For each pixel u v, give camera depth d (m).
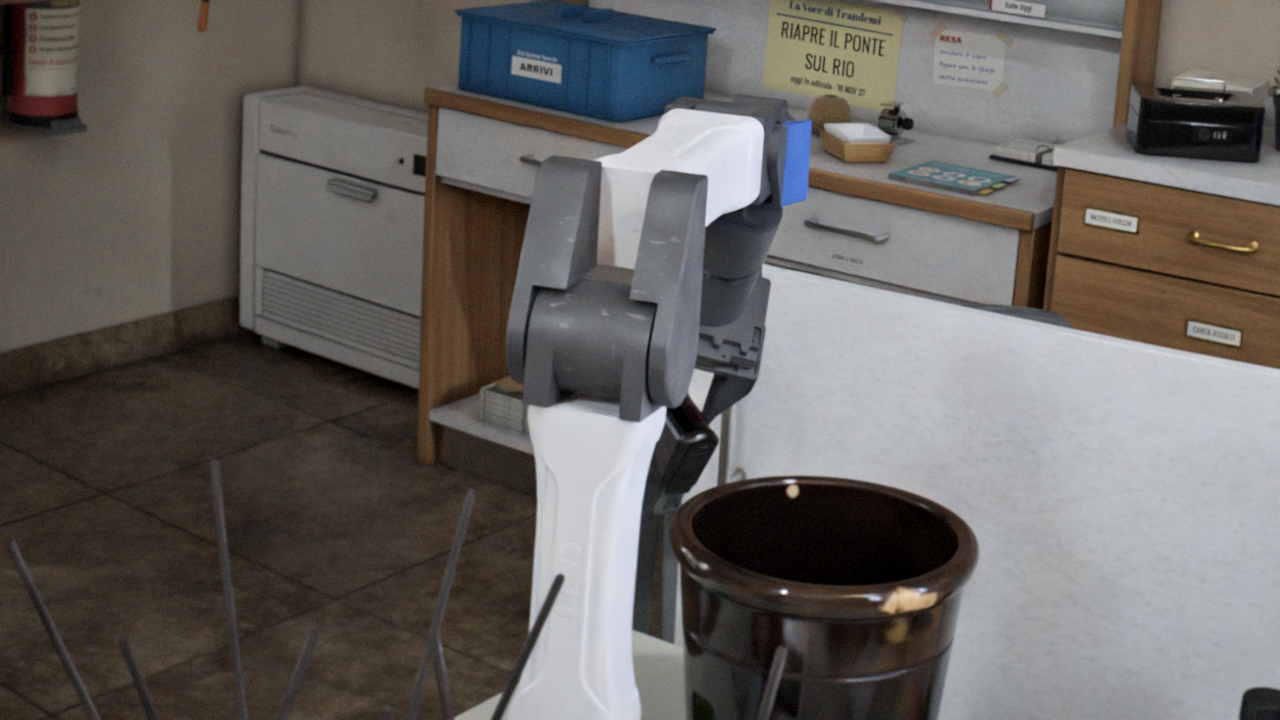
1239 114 2.959
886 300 1.886
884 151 3.320
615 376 0.987
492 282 3.852
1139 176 2.917
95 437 3.629
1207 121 2.960
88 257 3.970
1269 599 1.736
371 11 4.357
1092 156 2.952
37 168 3.819
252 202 4.302
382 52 4.348
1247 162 2.969
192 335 4.262
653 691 1.388
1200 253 2.880
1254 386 1.730
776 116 1.240
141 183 4.088
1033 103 3.547
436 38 4.264
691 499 1.262
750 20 3.830
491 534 3.431
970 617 1.873
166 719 2.580
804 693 1.155
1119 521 1.796
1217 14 3.388
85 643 2.768
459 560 3.299
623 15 3.755
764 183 1.224
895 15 3.672
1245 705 1.112
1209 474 1.754
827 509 1.324
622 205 1.039
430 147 3.653
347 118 4.142
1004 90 3.572
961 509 1.868
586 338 0.986
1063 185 3.003
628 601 1.023
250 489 3.489
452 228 3.720
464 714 1.316
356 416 3.958
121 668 2.710
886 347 1.890
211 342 4.315
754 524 1.307
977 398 1.852
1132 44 3.332
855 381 1.908
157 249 4.150
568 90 3.515
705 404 1.379
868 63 3.707
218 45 4.251
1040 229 3.073
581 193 1.012
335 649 2.892
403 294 4.081
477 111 3.569
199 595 3.007
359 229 4.132
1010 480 1.843
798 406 1.939
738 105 1.239
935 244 3.139
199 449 3.651
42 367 3.868
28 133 3.788
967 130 3.616
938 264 3.139
